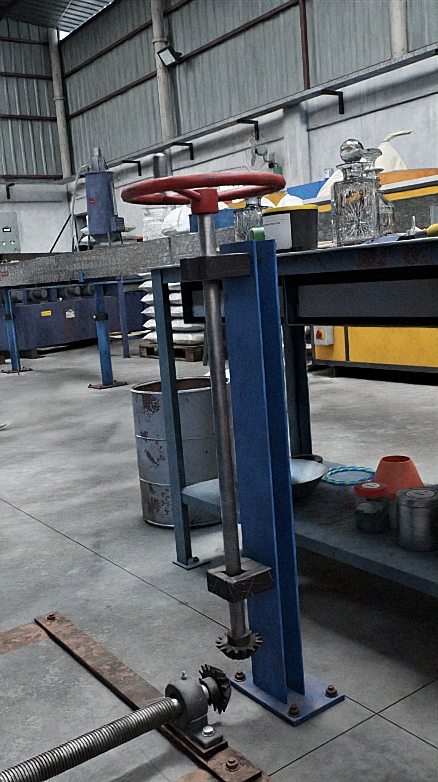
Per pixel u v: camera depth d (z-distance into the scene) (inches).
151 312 306.25
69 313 373.66
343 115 331.10
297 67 364.23
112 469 130.48
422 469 115.15
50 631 69.56
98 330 231.95
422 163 300.99
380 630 66.04
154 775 49.17
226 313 53.68
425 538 60.36
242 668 61.56
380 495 65.06
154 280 79.94
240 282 51.79
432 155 296.55
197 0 419.58
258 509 54.16
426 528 60.23
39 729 55.32
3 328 351.91
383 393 183.74
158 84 445.20
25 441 160.49
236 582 52.00
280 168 368.65
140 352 315.33
